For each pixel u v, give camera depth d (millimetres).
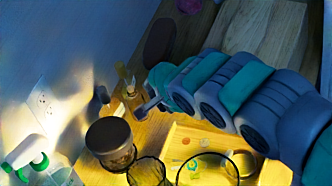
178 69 760
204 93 639
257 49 996
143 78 1239
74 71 1090
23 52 915
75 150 1148
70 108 1100
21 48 907
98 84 1197
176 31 1296
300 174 583
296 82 591
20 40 900
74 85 1100
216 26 1118
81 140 1166
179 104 730
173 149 1092
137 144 1123
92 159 1121
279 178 1003
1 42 852
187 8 1297
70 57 1066
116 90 1232
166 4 1390
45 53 980
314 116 551
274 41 1058
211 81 650
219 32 1105
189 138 1099
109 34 1204
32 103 959
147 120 1158
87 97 1160
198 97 653
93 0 1109
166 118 1151
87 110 1170
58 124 1066
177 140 1104
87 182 1086
